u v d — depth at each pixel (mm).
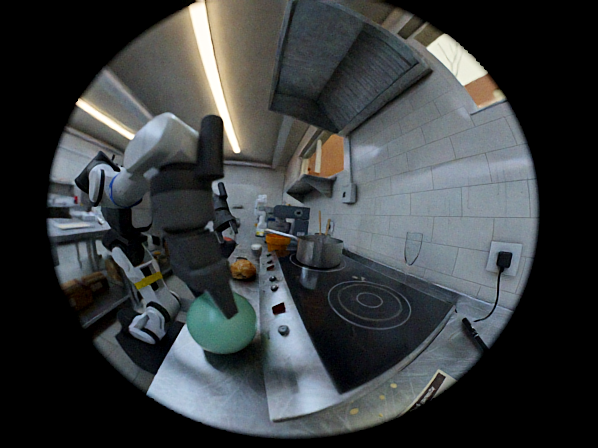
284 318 181
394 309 165
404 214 420
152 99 773
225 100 1226
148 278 334
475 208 157
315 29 204
